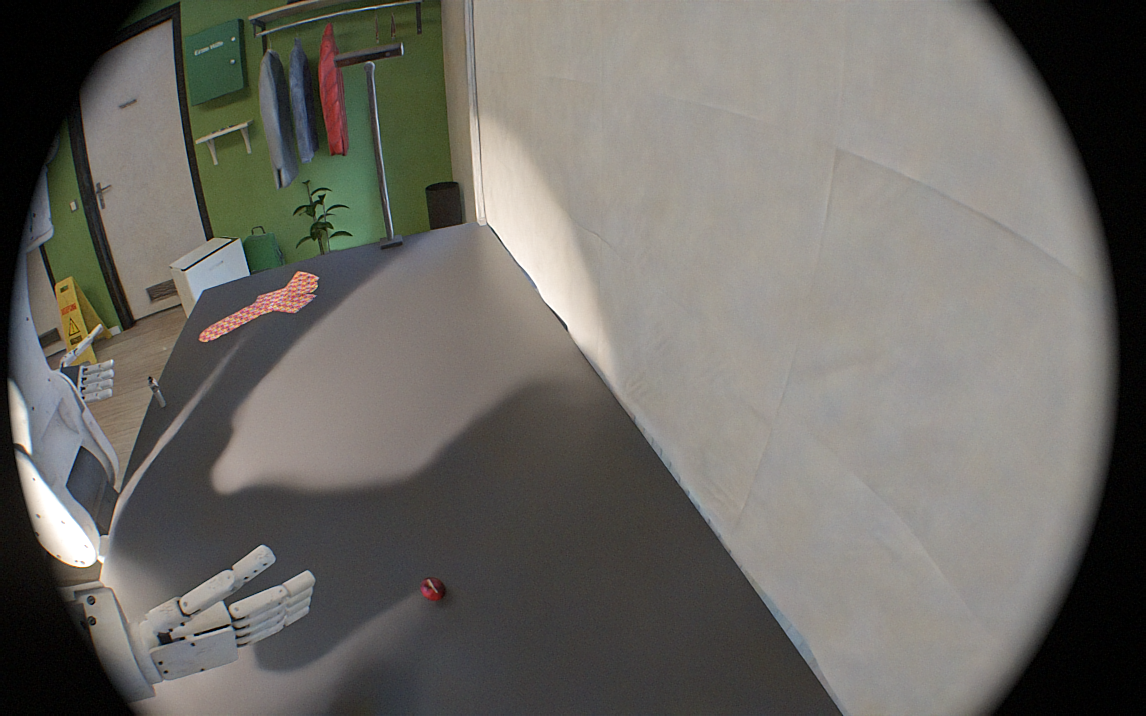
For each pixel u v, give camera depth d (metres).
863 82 0.229
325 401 0.738
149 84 1.884
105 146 1.918
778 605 0.446
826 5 0.228
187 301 2.271
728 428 0.486
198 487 0.573
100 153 1.919
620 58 0.494
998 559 0.194
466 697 0.384
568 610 0.467
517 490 0.600
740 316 0.429
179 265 2.154
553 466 0.632
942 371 0.238
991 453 0.205
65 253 2.013
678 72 0.405
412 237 1.283
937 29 0.161
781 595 0.439
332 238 2.961
